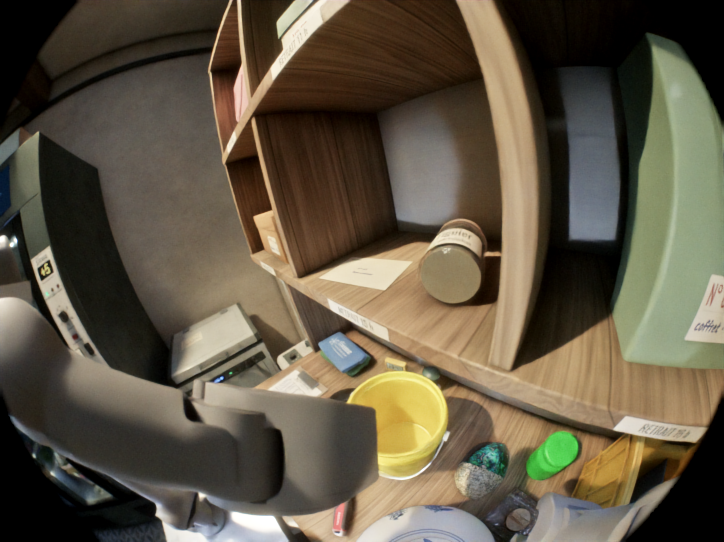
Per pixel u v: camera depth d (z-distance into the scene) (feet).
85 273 1.414
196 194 3.817
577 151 0.585
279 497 0.234
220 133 1.452
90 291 1.443
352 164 1.226
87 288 1.388
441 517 0.462
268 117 0.858
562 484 0.530
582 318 0.416
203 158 3.749
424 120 1.079
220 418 0.270
